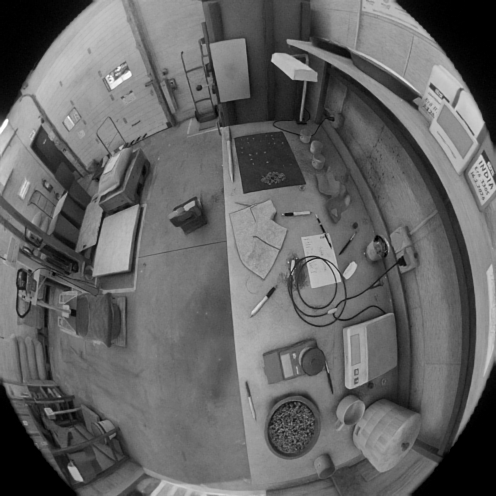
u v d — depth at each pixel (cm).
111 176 148.7
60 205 146.5
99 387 115.4
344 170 69.5
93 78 95.8
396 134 29.7
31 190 128.8
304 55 43.3
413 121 11.3
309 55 62.2
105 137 211.2
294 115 93.6
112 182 151.3
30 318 99.6
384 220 52.2
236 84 68.0
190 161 203.8
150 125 233.7
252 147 78.7
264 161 74.3
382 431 20.5
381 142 42.2
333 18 22.9
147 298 148.3
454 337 14.1
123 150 163.9
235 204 67.9
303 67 31.0
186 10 69.5
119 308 144.3
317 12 27.2
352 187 65.8
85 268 150.8
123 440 90.9
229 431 101.7
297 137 79.7
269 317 52.7
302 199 65.7
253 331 51.7
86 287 129.7
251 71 65.4
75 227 185.3
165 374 122.9
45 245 95.2
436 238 25.3
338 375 43.0
